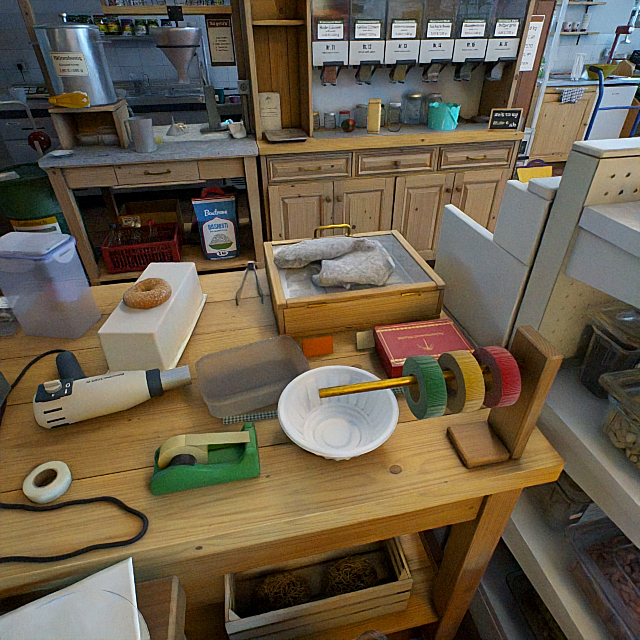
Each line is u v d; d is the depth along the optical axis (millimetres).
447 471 597
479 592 1079
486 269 854
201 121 3608
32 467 609
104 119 2251
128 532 528
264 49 2297
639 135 5253
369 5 2038
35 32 1864
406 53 2182
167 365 759
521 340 545
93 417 672
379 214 2469
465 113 2717
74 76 1925
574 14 4450
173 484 562
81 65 1914
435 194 2462
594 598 741
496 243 813
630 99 4516
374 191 2381
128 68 3915
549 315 714
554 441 738
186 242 2708
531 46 2752
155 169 2103
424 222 2553
